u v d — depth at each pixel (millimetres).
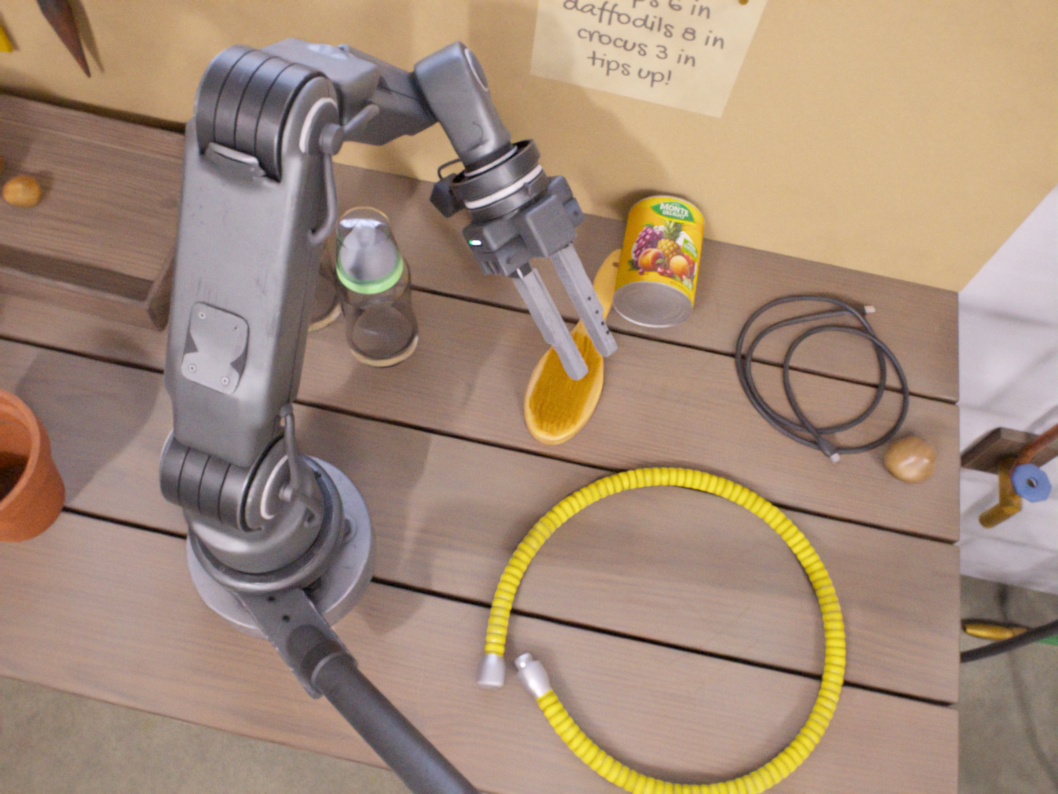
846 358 875
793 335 882
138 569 742
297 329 509
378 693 535
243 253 467
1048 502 1342
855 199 826
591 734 709
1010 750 1550
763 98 743
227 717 697
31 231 870
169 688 703
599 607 754
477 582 756
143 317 817
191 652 716
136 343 833
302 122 434
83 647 712
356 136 501
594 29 715
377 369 837
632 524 787
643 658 737
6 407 706
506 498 790
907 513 808
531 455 810
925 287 918
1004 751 1549
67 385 810
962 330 1004
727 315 887
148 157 918
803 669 742
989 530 1479
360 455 799
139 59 854
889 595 774
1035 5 615
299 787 1456
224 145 439
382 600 745
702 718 720
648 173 854
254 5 764
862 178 801
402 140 883
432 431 822
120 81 888
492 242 640
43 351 823
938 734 725
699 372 857
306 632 581
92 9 806
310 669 556
